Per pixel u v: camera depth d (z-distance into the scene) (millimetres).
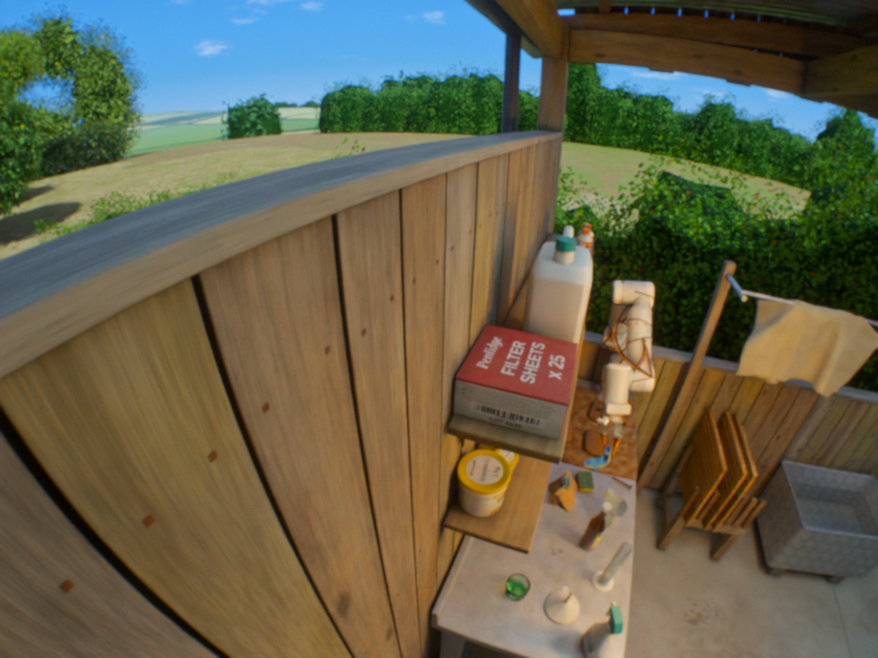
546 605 1097
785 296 2162
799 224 2348
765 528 1806
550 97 1659
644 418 2200
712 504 1733
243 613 259
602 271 2793
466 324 734
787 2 1040
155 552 180
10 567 102
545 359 757
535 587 1169
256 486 263
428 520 775
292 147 17891
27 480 114
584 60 1544
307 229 273
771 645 1339
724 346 2663
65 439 131
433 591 1032
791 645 1302
